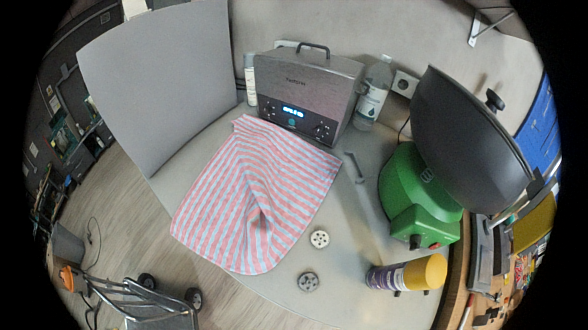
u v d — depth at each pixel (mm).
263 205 265
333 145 413
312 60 311
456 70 242
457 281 140
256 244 225
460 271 151
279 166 379
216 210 297
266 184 311
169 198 303
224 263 230
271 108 444
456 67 236
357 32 362
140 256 734
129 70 168
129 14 98
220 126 478
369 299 190
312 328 606
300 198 328
